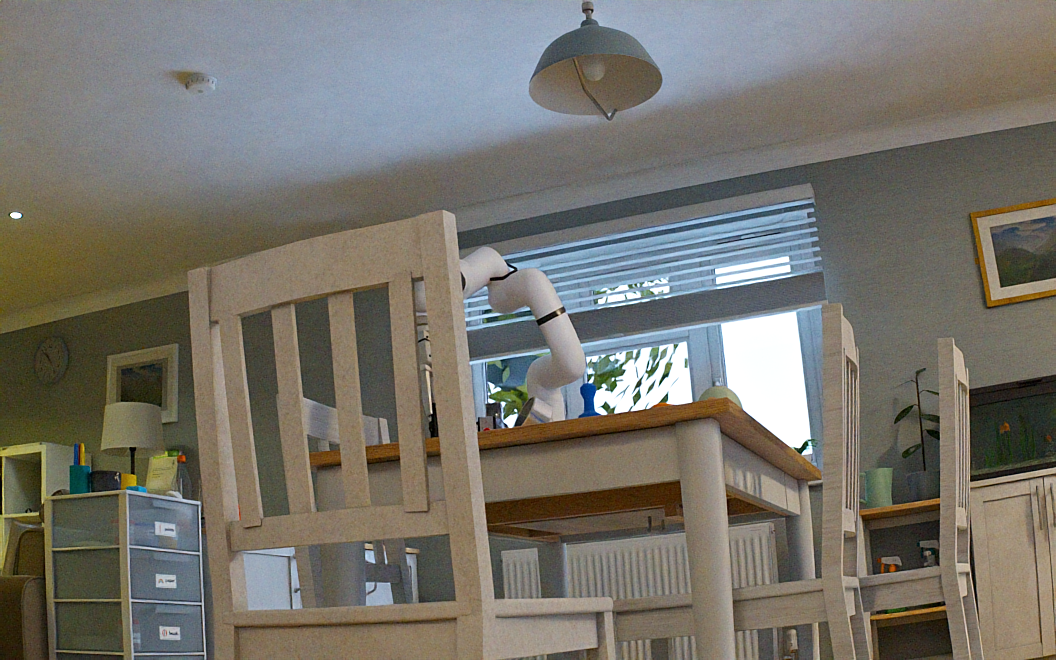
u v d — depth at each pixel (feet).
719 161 16.611
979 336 14.725
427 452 6.358
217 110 13.996
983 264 14.831
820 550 14.936
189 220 17.588
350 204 17.497
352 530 4.506
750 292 15.854
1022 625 12.398
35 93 12.932
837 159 16.071
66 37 11.771
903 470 14.743
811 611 5.962
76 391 20.662
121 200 16.532
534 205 17.706
